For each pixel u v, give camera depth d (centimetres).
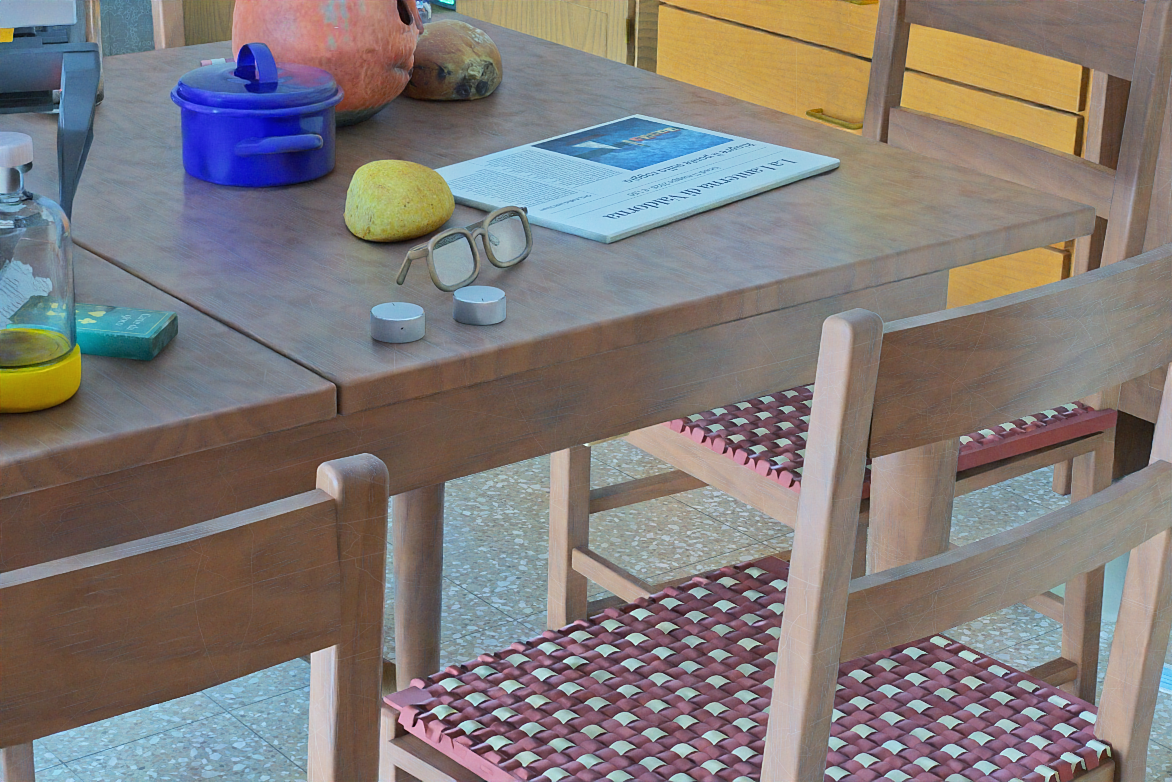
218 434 141.2
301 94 184.0
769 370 177.2
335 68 198.0
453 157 195.5
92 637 103.2
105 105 209.2
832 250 173.7
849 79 349.3
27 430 137.2
